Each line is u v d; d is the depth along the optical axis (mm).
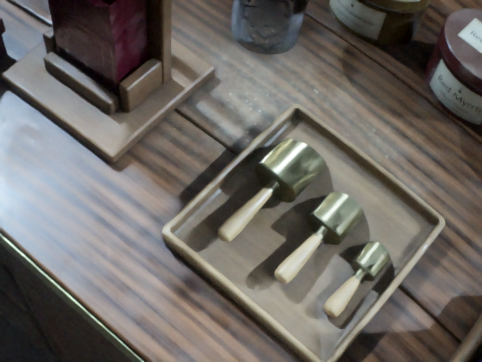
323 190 688
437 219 665
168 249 681
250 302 643
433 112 723
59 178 704
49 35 684
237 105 724
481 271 672
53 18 647
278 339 656
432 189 696
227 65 739
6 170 708
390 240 673
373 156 707
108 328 669
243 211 652
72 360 1237
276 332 643
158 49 657
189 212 672
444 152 709
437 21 761
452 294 665
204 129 718
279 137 705
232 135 714
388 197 686
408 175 701
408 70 738
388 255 662
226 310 664
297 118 710
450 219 687
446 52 660
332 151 700
